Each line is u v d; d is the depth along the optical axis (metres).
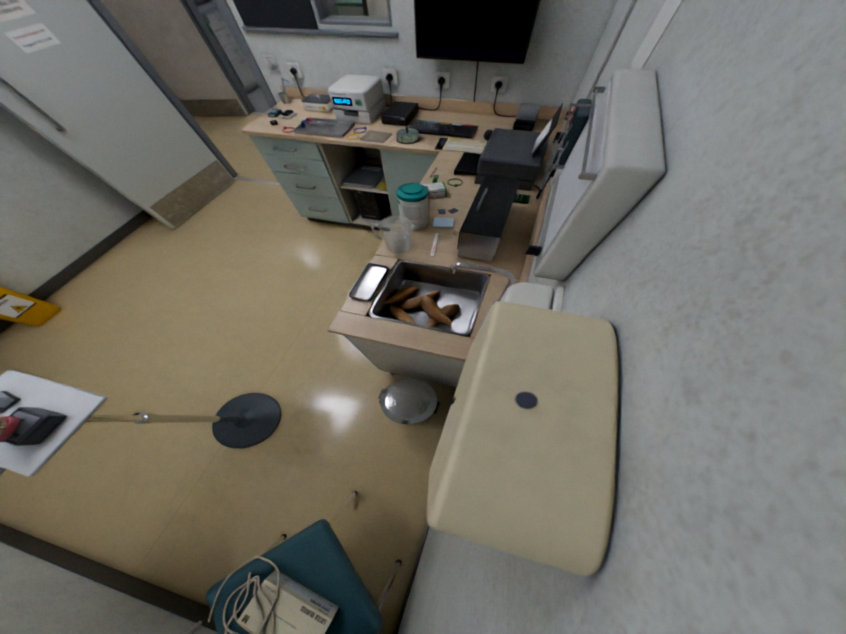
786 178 0.164
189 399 1.701
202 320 1.996
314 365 1.794
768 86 0.201
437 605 0.629
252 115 3.623
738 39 0.255
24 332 1.985
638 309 0.263
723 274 0.183
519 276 1.043
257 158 3.085
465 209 1.249
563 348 0.265
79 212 2.160
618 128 0.340
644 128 0.338
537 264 0.516
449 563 0.655
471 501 0.208
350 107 1.598
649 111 0.359
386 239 1.164
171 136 2.242
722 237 0.195
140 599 1.176
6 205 1.835
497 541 0.204
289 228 2.477
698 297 0.197
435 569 0.796
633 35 0.668
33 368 1.837
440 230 1.183
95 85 1.783
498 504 0.206
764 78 0.208
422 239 1.158
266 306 2.045
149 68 2.029
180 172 2.391
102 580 1.217
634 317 0.265
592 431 0.225
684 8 0.410
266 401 1.665
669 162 0.300
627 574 0.177
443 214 1.235
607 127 0.359
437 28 1.324
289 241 2.391
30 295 2.059
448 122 1.662
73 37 1.640
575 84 1.471
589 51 1.339
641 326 0.250
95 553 1.327
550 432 0.226
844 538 0.097
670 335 0.211
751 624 0.113
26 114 1.589
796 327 0.133
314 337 1.900
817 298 0.129
